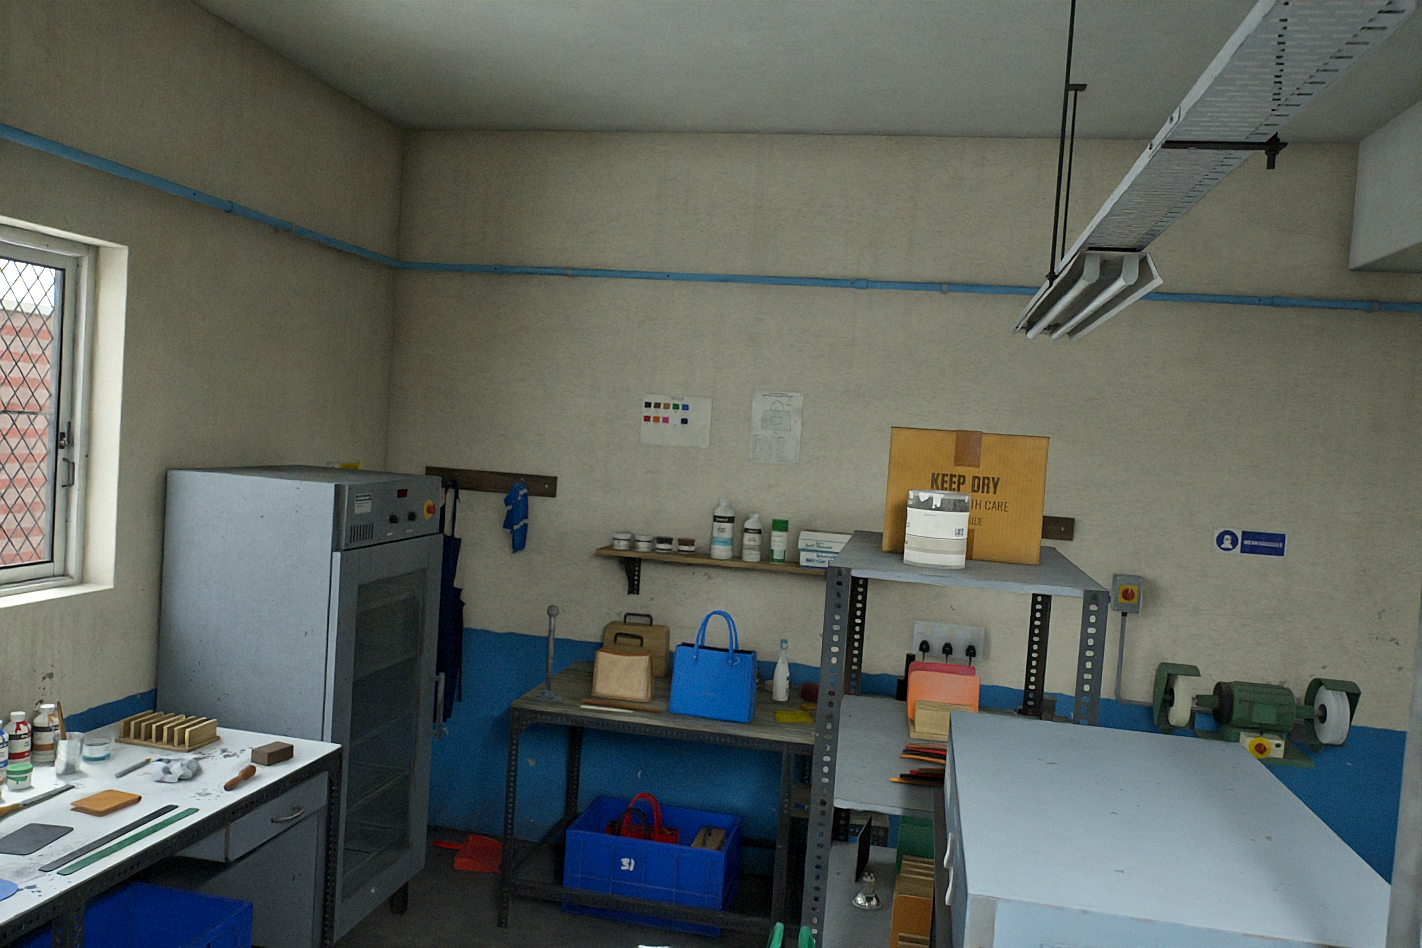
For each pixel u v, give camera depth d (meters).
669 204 4.420
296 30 3.497
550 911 3.979
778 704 4.019
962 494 1.904
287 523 3.200
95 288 3.135
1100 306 2.464
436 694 4.548
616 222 4.467
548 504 4.563
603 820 4.323
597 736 4.551
